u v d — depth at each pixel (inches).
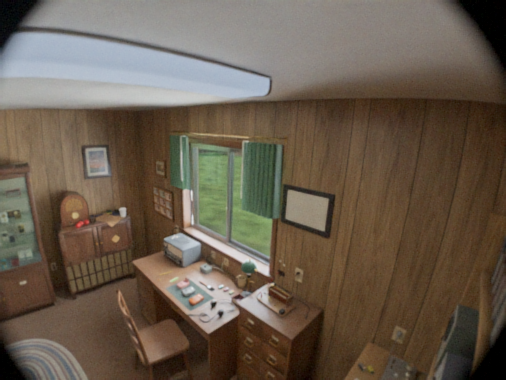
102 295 126.11
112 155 136.49
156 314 101.57
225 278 98.56
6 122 96.76
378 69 30.73
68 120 116.51
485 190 42.78
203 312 79.33
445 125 46.10
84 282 122.63
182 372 80.42
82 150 123.85
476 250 45.11
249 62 32.19
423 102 48.17
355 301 66.24
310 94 57.47
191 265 106.76
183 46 26.07
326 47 24.40
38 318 103.43
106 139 132.26
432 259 51.51
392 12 15.31
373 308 62.82
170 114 116.41
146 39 23.61
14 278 97.01
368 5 14.90
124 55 23.90
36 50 18.30
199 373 87.25
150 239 156.67
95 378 79.86
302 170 71.58
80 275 120.54
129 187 147.58
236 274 100.82
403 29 17.76
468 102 42.39
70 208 115.50
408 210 53.84
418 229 52.87
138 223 156.52
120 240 132.46
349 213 63.86
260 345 71.60
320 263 72.34
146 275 97.64
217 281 96.36
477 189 43.79
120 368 85.72
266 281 89.31
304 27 19.80
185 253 103.19
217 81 33.21
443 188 48.23
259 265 92.94
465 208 45.79
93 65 22.58
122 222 131.12
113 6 16.06
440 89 37.42
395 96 49.94
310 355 76.20
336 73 35.25
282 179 77.06
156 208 141.87
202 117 99.83
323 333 75.27
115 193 142.17
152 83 32.82
